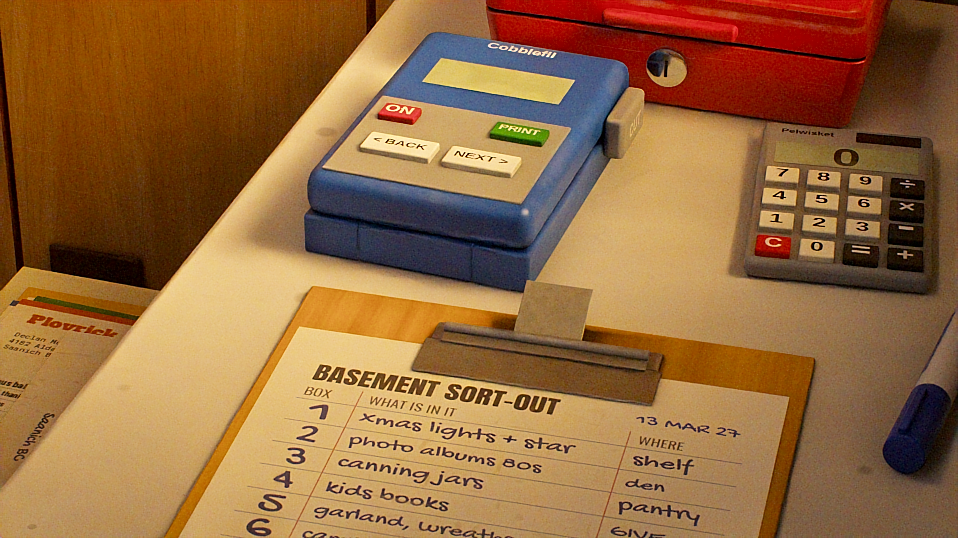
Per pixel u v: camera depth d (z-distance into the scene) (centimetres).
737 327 103.6
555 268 107.7
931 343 102.7
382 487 92.5
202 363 100.5
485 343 100.9
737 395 98.4
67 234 163.7
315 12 148.9
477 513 91.1
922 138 116.9
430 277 106.9
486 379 98.9
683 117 120.9
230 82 153.4
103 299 150.2
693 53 119.2
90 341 144.7
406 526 90.3
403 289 105.9
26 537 89.9
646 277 107.2
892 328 103.7
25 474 93.4
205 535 89.7
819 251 106.6
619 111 113.9
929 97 123.3
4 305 149.3
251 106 153.9
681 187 114.5
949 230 111.3
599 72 115.7
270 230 110.3
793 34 117.1
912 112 121.8
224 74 153.2
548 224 107.2
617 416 97.0
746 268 107.0
